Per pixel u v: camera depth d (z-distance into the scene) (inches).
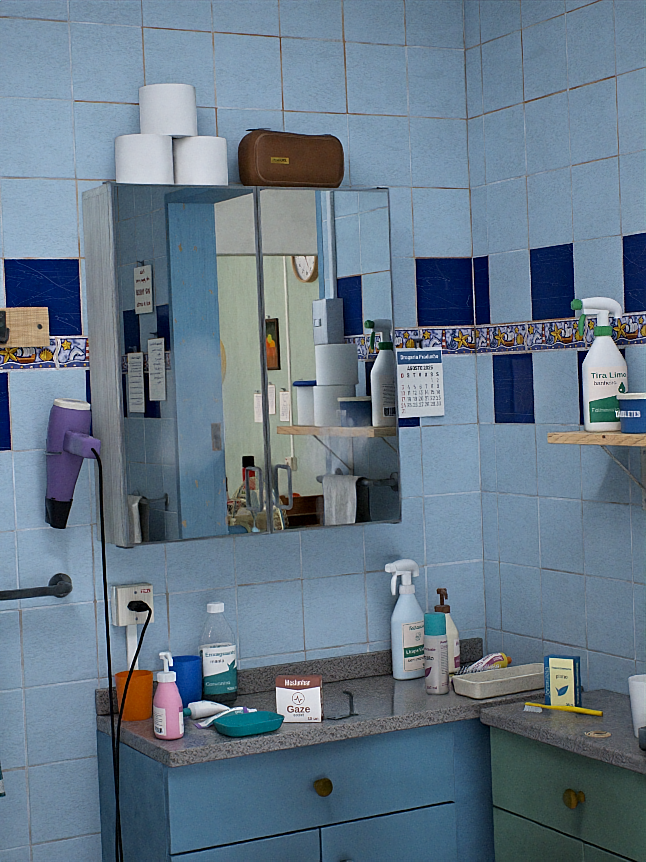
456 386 137.05
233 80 126.79
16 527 118.86
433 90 135.61
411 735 118.71
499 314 134.42
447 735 120.21
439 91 135.90
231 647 123.60
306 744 113.67
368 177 132.70
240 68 127.06
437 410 135.80
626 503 120.72
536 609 131.84
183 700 120.98
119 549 122.70
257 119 127.81
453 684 127.10
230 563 127.14
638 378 118.66
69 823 121.03
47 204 119.68
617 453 121.33
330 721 116.10
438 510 136.32
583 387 116.52
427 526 135.82
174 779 109.74
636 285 118.33
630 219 118.55
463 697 122.69
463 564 137.60
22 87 118.67
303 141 124.91
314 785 114.79
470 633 138.01
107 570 122.25
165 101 119.09
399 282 134.24
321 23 130.49
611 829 106.32
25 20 118.73
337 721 116.00
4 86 118.02
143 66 123.20
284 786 113.75
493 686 121.96
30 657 119.47
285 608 129.50
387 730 116.81
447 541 136.80
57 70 119.93
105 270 117.21
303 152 124.72
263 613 128.57
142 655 123.69
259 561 128.36
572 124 124.17
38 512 119.63
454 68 136.58
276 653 129.16
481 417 137.71
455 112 136.67
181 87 119.46
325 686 129.17
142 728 116.27
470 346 137.65
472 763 123.37
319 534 130.90
